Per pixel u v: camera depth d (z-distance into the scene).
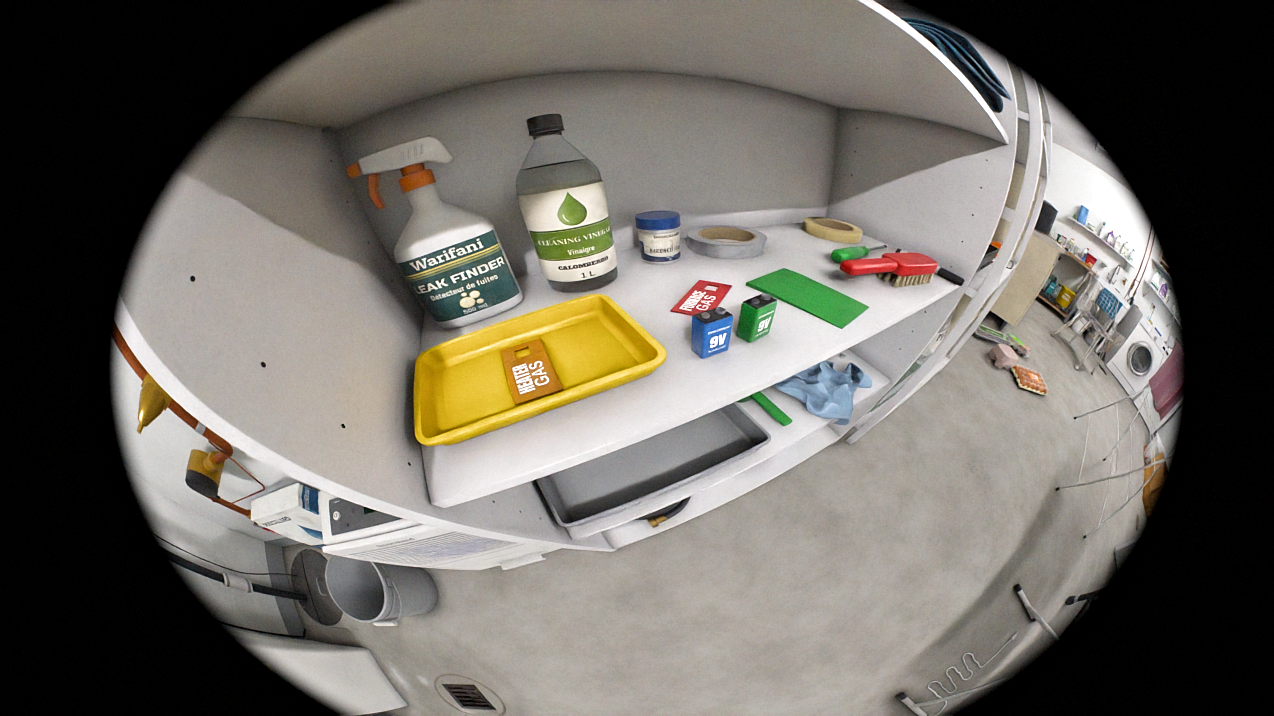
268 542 0.475
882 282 0.336
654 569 0.681
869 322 0.273
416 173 0.172
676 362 0.248
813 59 0.106
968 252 0.313
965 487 0.686
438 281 0.257
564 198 0.239
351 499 0.106
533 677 0.379
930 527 0.623
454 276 0.262
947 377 1.070
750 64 0.155
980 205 0.238
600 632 0.529
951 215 0.300
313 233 0.125
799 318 0.282
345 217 0.175
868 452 0.878
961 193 0.255
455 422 0.213
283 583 0.369
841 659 0.352
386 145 0.170
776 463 0.827
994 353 1.076
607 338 0.273
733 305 0.303
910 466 0.806
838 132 0.356
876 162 0.349
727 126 0.312
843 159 0.401
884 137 0.291
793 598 0.562
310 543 0.429
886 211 0.410
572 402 0.220
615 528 0.720
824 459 0.886
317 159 0.104
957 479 0.719
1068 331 1.236
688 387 0.228
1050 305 1.576
